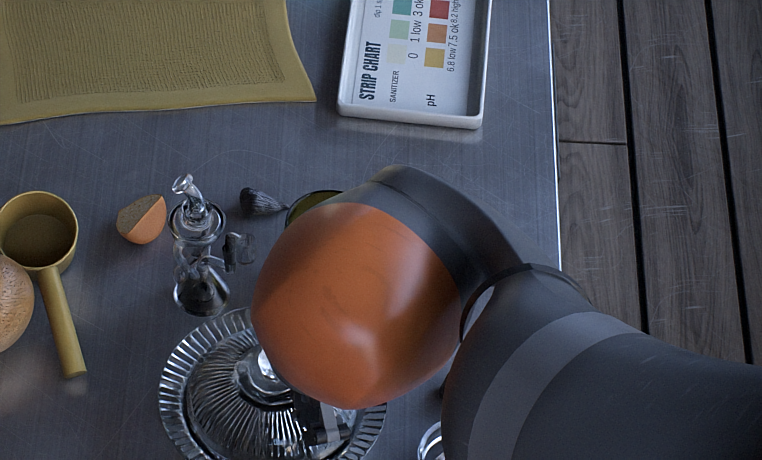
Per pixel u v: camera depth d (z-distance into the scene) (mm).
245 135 1977
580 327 1144
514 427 1117
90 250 1882
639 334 1145
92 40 2043
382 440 1763
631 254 3045
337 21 2078
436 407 1786
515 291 1189
